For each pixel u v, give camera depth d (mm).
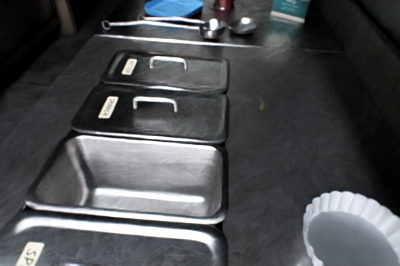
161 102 661
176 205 633
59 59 2478
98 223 431
